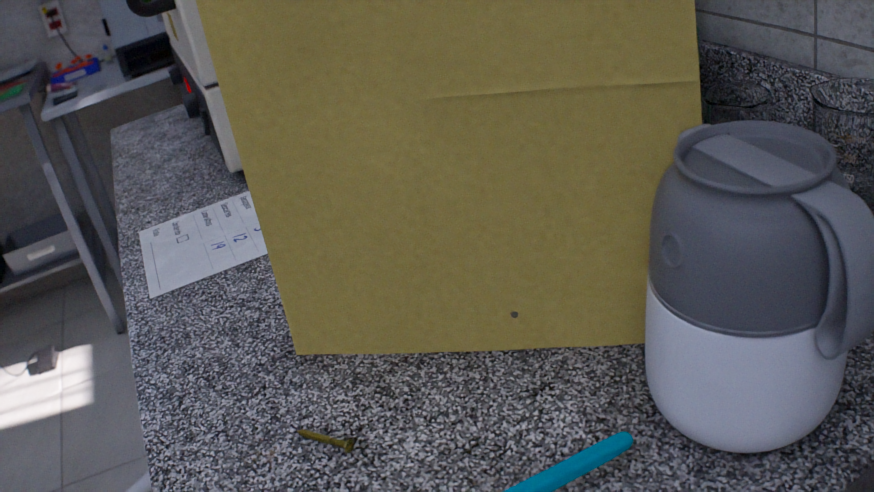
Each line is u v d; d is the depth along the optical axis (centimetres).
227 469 38.4
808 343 28.1
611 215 38.5
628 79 34.6
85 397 196.2
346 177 40.4
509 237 40.6
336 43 37.6
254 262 59.4
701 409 31.2
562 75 35.6
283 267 44.3
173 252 63.8
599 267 40.1
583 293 41.0
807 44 56.0
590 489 32.9
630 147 36.4
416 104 38.4
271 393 43.9
